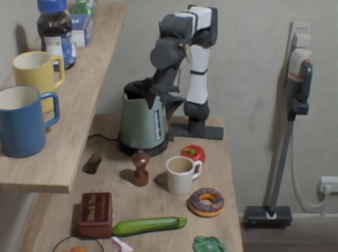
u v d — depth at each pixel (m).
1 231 0.919
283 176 2.209
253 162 2.163
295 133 2.057
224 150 1.477
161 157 1.442
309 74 1.636
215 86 1.929
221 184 1.330
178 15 1.144
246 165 2.175
